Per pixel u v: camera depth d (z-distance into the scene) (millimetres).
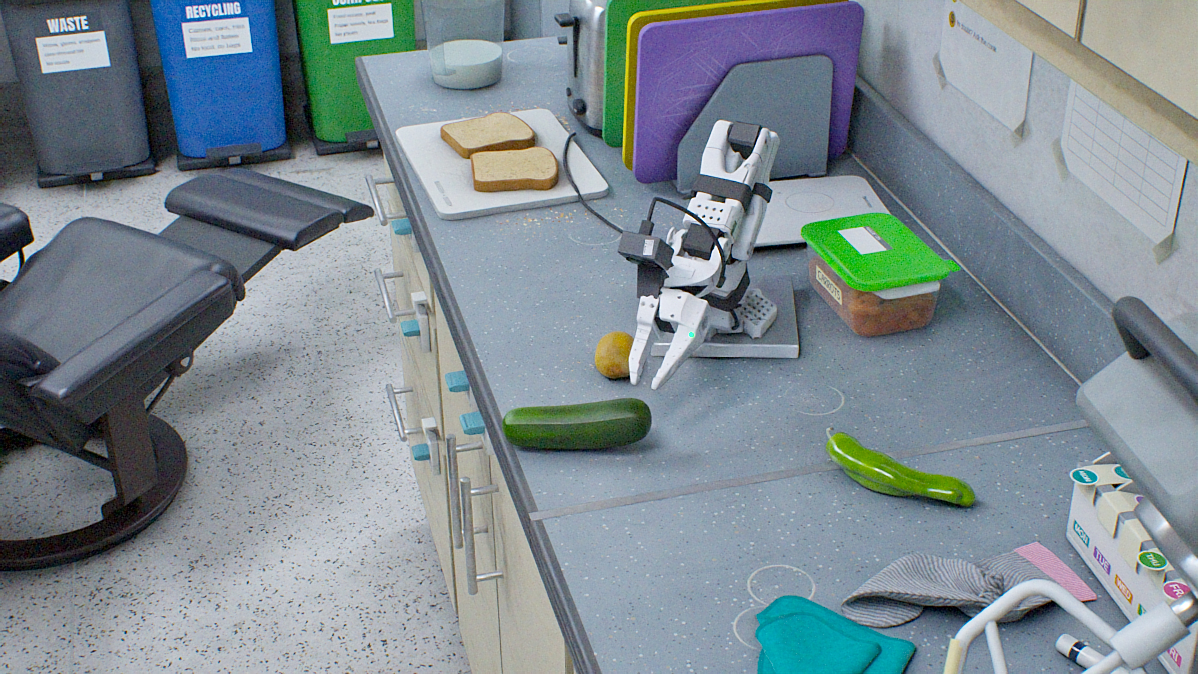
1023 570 1405
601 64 2217
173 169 4427
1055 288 1720
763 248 1978
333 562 2917
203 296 2869
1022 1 1068
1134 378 807
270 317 3702
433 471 2470
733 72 2044
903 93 2085
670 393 1694
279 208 3336
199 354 3563
